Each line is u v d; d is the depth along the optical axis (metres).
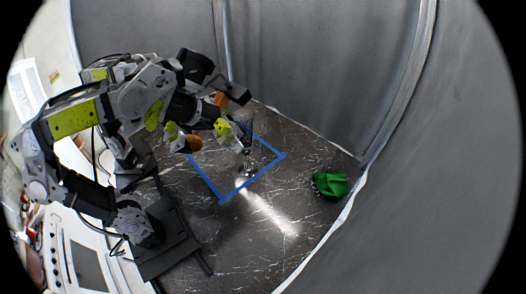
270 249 0.379
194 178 0.549
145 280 0.260
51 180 0.083
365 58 0.376
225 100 0.319
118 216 0.211
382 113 0.433
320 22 0.412
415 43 0.201
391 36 0.268
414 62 0.234
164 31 0.583
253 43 0.697
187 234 0.379
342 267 0.148
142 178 0.540
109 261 0.653
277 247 0.383
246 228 0.424
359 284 0.086
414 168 0.128
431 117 0.142
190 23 0.648
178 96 0.235
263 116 0.819
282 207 0.470
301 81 0.627
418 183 0.102
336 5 0.331
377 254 0.100
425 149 0.116
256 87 0.881
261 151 0.641
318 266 0.240
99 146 1.765
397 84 0.342
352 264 0.131
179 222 0.394
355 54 0.391
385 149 0.432
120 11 0.340
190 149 0.415
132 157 0.523
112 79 0.237
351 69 0.432
